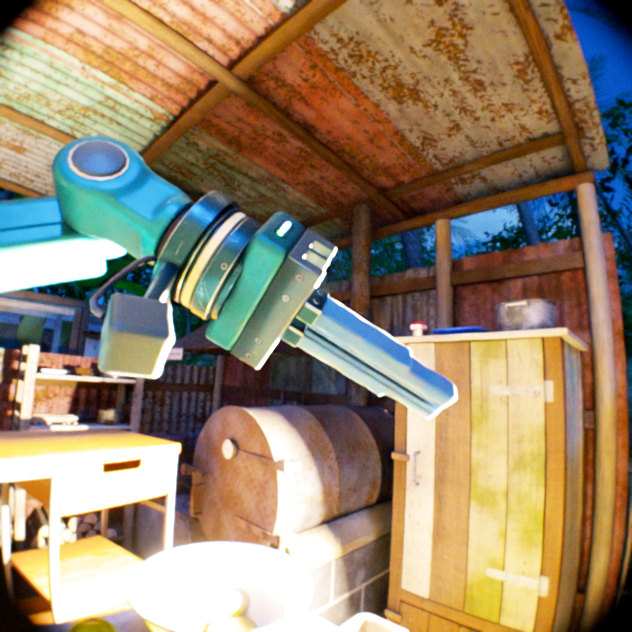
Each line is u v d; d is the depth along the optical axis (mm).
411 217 2317
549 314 1156
